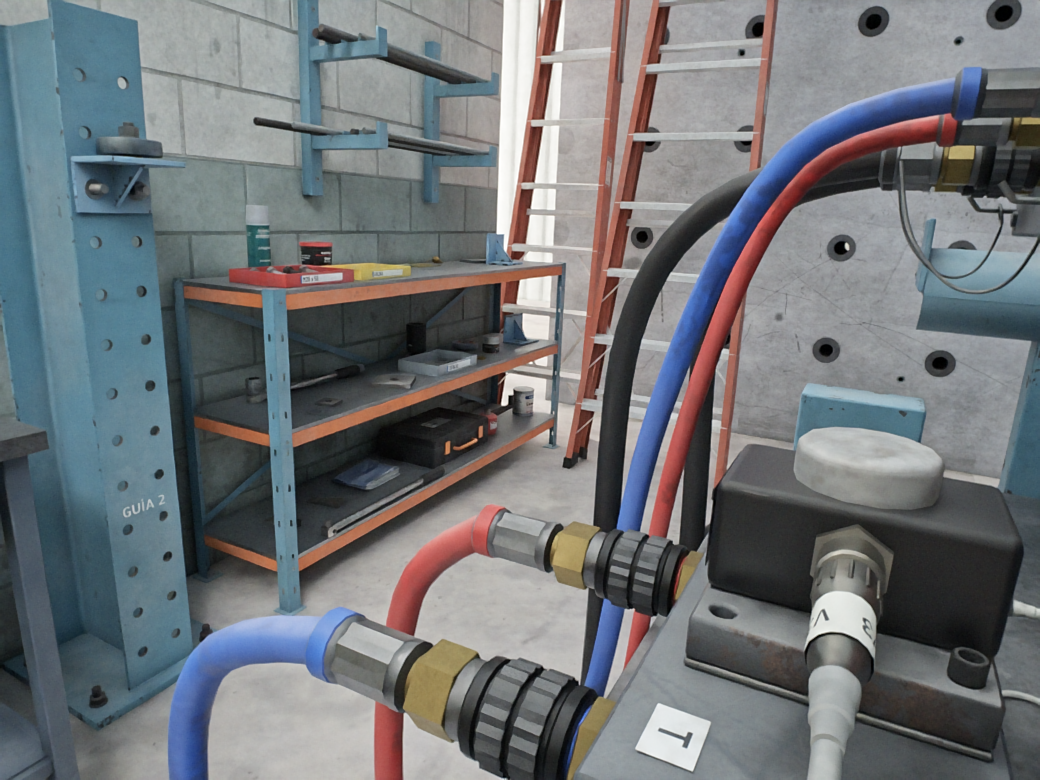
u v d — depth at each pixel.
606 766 0.136
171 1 1.708
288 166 2.130
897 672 0.146
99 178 1.272
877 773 0.136
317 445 2.434
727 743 0.143
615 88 3.250
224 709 1.495
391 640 0.199
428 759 1.384
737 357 2.757
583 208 3.825
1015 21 2.778
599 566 0.257
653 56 2.985
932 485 0.158
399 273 2.129
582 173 3.786
